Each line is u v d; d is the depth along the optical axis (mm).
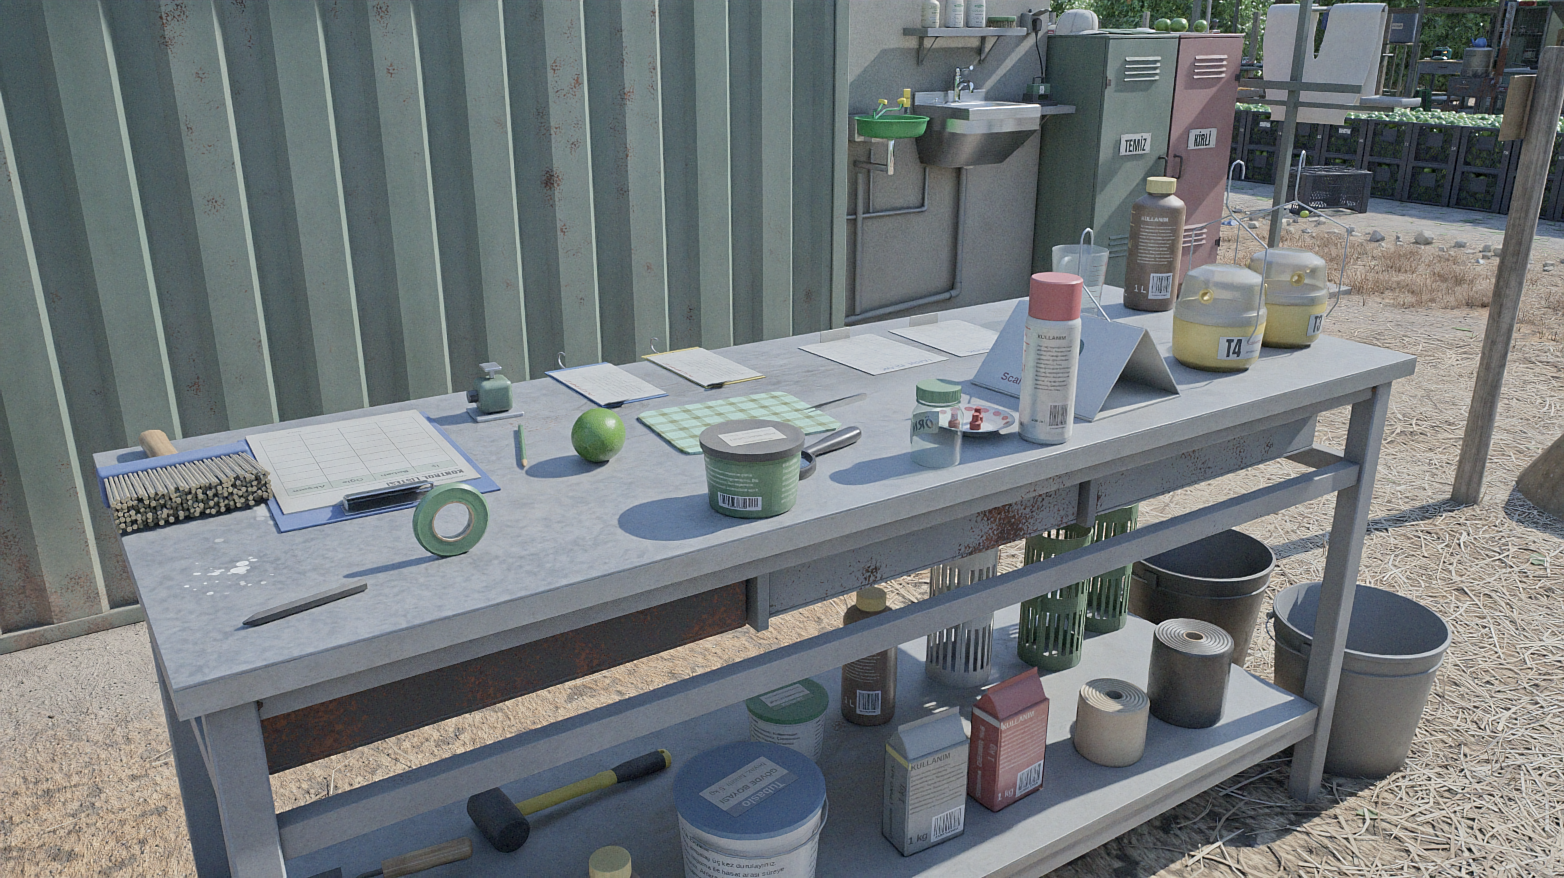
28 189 2415
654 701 1237
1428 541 3171
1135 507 2222
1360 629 2333
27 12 2333
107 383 2587
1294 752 2107
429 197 2850
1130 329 1572
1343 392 1760
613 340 3255
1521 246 3149
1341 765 2172
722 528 1223
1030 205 5650
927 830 1677
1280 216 5823
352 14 2661
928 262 5394
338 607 1058
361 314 2856
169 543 1186
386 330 2901
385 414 1556
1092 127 5311
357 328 2847
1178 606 2390
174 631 1016
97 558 2670
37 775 2186
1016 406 1609
